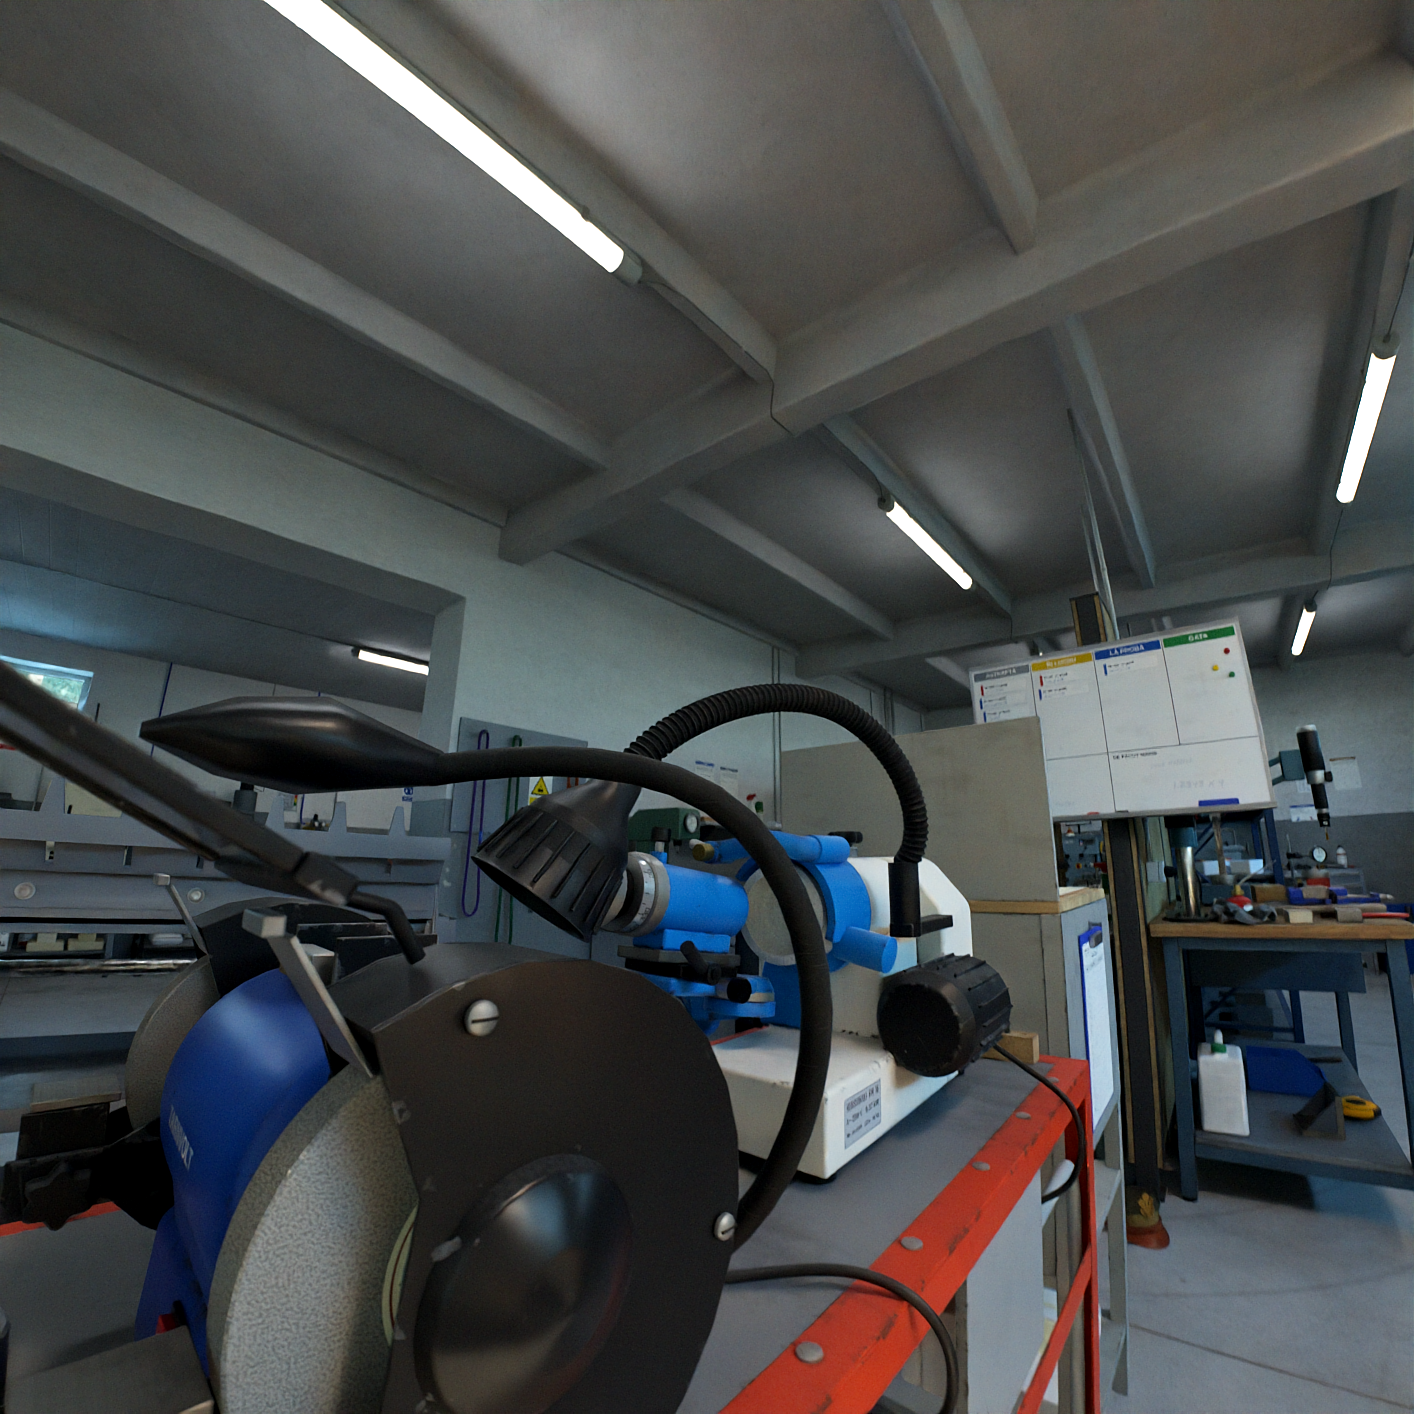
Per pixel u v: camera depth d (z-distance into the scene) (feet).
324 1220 0.471
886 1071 1.784
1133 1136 5.646
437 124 4.320
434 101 4.210
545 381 8.303
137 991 12.841
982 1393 1.284
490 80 4.567
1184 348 7.016
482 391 7.972
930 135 4.943
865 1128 1.640
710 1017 1.971
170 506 7.783
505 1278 0.473
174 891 1.014
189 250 5.573
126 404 7.322
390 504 10.091
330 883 0.422
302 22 3.569
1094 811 6.500
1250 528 10.953
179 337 7.229
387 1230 0.506
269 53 4.264
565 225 5.240
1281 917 5.848
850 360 6.786
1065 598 14.090
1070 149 4.922
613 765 0.958
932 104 4.684
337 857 2.726
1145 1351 3.530
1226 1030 9.578
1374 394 6.393
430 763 0.923
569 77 4.588
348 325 6.698
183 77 4.362
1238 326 6.578
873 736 1.976
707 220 5.910
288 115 4.759
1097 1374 2.070
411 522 10.343
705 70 4.530
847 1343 0.953
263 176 5.288
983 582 13.335
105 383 7.154
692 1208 0.688
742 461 10.066
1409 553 9.877
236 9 3.937
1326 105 3.946
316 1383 0.436
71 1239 1.075
